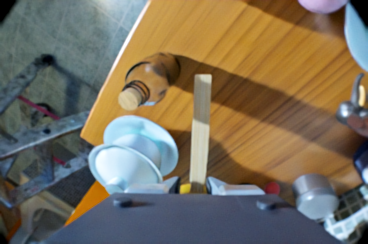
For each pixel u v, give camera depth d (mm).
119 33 969
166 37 196
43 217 2070
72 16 958
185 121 249
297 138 229
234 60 195
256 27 173
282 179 271
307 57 177
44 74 1213
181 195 70
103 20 944
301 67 184
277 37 174
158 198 67
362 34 142
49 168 887
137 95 131
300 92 198
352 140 213
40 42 1082
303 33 166
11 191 821
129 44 208
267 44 179
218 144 259
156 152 238
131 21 923
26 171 1265
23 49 1133
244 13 169
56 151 1519
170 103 239
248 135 242
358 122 166
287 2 155
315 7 128
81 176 1526
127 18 918
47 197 1328
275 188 259
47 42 1074
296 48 175
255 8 164
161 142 266
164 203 61
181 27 187
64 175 1031
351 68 171
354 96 172
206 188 156
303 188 243
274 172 267
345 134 211
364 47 147
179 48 200
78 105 1301
